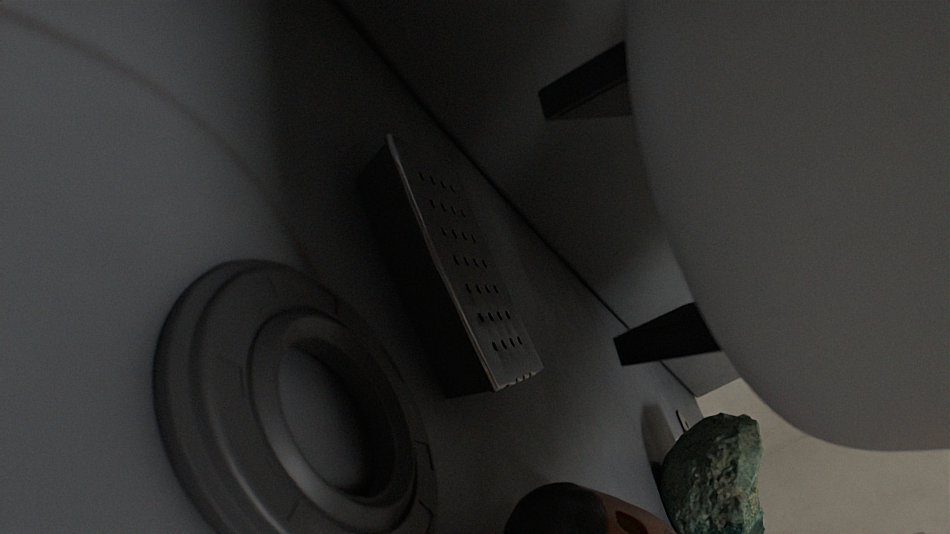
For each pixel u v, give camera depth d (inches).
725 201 2.09
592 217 9.39
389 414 3.03
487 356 4.15
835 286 2.02
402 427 3.04
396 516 2.63
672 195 2.24
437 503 3.09
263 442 2.00
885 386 2.20
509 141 7.27
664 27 2.11
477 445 4.31
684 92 2.07
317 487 2.15
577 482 6.01
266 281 2.42
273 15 3.57
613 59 2.89
